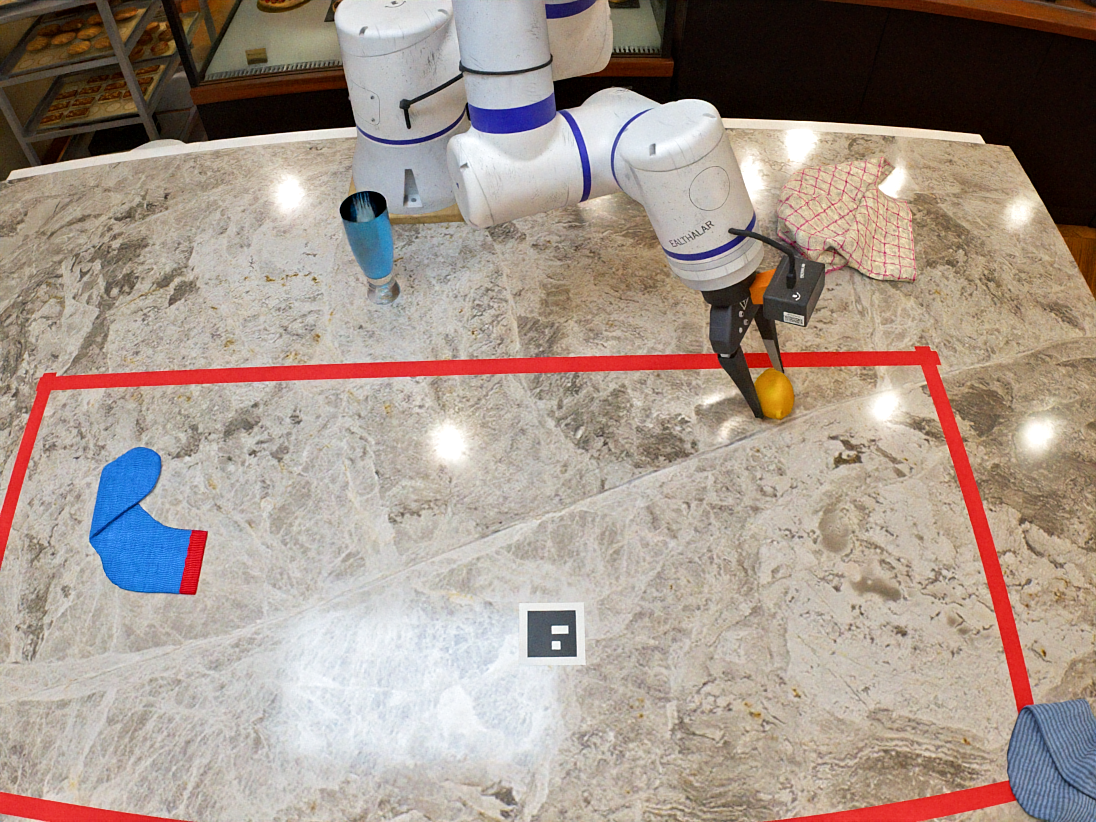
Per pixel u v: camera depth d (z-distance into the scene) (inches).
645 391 37.66
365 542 33.39
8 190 47.27
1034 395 37.61
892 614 31.44
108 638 30.60
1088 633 30.45
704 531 33.69
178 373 38.28
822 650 30.69
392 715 29.35
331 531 33.65
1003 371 38.44
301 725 29.01
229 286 41.50
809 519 33.95
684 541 33.45
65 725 28.33
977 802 26.82
